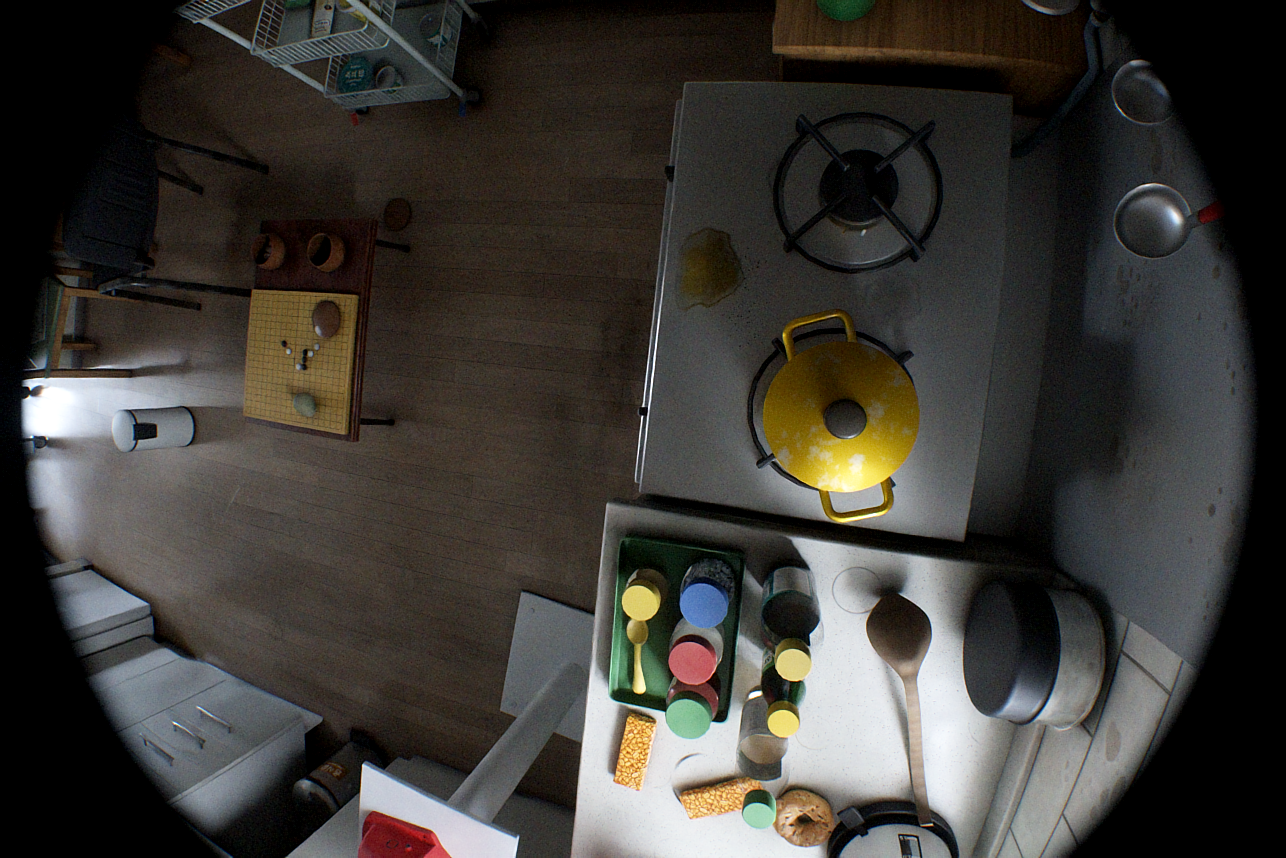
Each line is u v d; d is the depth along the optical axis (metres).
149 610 2.185
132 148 1.367
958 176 0.652
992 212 0.643
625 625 0.745
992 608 0.566
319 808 1.624
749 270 0.723
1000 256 0.644
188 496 2.126
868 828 0.643
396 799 0.934
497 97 1.684
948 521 0.673
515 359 1.703
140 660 1.945
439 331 1.768
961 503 0.668
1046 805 0.514
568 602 1.692
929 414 0.674
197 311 2.068
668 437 0.760
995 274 0.646
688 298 0.745
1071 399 0.640
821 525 0.744
